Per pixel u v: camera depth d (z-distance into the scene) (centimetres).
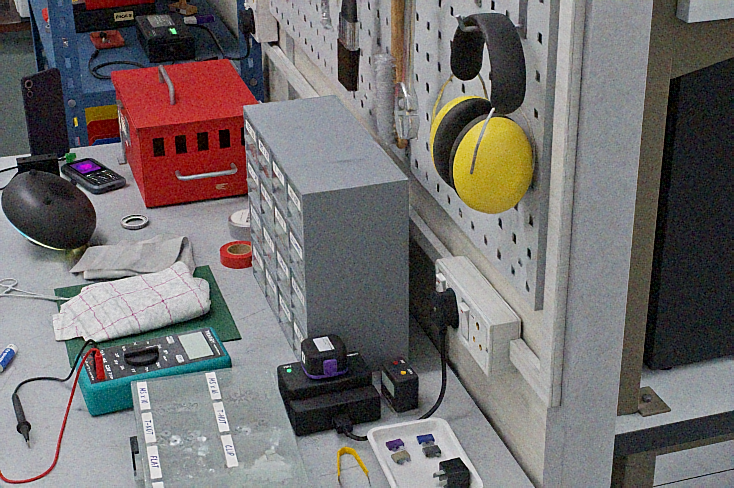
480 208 126.2
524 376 138.6
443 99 149.8
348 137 165.6
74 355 168.1
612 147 120.6
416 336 171.8
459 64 130.1
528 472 146.7
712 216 141.1
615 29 115.3
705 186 139.1
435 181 156.8
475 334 144.5
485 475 144.5
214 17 279.2
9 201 189.8
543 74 122.1
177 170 206.4
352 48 167.2
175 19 261.0
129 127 213.6
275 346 169.9
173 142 204.4
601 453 136.8
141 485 143.7
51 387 161.8
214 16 279.9
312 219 151.9
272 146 163.2
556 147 122.0
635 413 142.7
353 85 169.8
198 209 208.3
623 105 119.0
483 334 142.0
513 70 120.5
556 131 121.4
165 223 203.8
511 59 120.5
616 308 129.0
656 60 123.9
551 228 125.9
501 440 150.5
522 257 133.9
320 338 154.9
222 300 180.7
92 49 260.5
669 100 135.1
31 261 192.7
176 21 259.8
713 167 138.3
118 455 148.8
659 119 126.9
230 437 143.9
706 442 148.6
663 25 122.5
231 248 192.5
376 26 170.4
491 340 140.7
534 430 143.0
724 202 140.8
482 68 136.7
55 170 208.1
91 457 148.5
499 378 151.2
